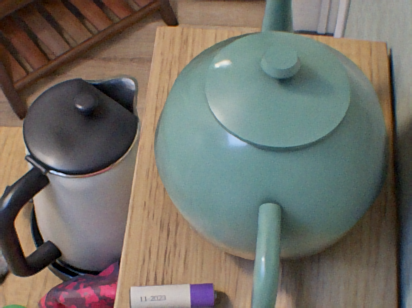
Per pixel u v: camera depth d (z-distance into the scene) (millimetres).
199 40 563
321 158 396
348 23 843
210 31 566
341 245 481
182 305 457
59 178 781
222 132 401
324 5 2162
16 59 2285
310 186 397
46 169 770
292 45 411
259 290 382
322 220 409
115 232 862
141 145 522
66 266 938
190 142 413
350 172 403
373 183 420
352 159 403
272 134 389
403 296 465
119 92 840
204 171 408
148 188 507
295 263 477
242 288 471
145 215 498
